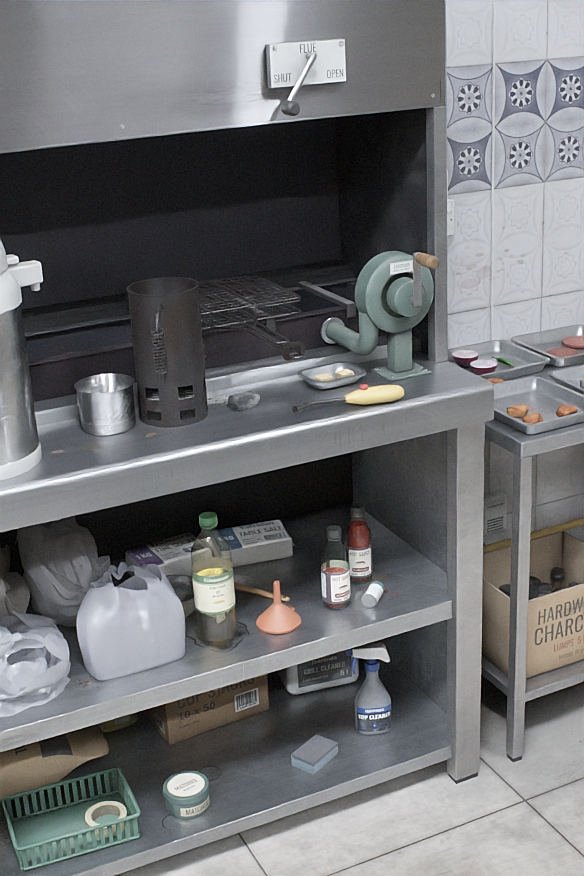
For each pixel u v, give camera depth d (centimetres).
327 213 274.0
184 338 213.5
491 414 234.9
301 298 269.0
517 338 303.1
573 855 244.4
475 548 248.0
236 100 210.1
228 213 263.5
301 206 270.6
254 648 237.7
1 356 193.4
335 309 249.5
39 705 222.2
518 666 264.7
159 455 206.9
